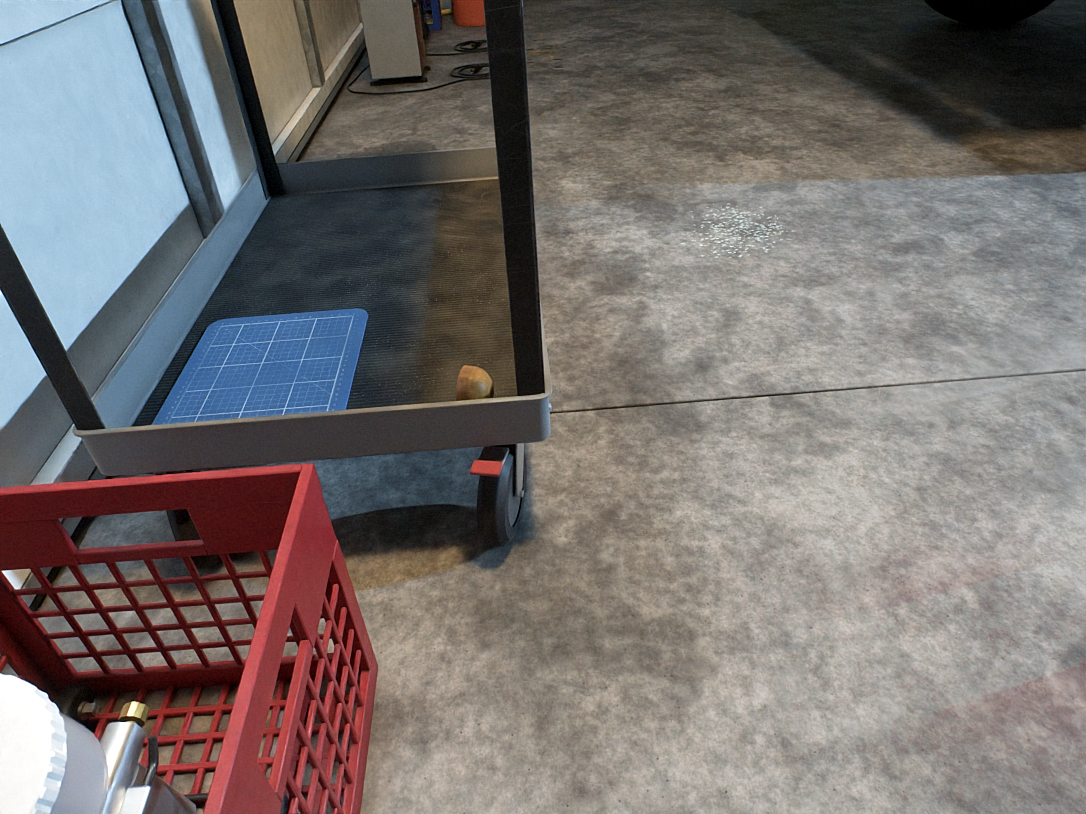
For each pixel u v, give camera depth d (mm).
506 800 630
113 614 815
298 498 545
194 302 1024
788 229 1502
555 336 1225
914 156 1793
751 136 1978
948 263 1349
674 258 1428
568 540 864
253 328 982
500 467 761
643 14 3480
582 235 1536
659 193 1695
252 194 1292
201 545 615
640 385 1101
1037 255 1354
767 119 2089
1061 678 688
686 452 975
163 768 662
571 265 1429
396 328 964
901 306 1238
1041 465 916
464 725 687
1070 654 707
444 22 3616
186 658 764
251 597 661
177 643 779
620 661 732
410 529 893
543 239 1532
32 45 929
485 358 895
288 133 1940
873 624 748
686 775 638
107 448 742
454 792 638
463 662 742
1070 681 685
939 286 1284
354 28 3099
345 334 955
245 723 406
